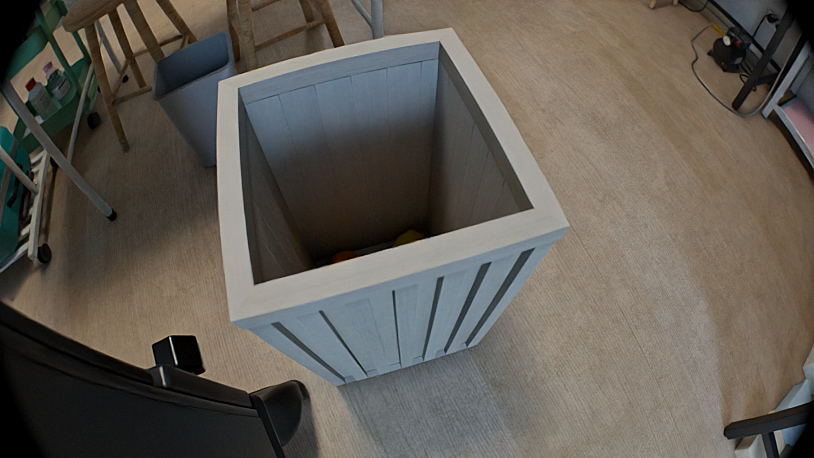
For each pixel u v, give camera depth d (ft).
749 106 3.444
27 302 2.180
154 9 4.133
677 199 2.735
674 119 3.158
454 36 1.294
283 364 2.169
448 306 1.273
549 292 2.393
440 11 3.719
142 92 2.515
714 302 2.335
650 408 2.025
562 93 3.194
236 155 1.047
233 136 1.079
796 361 2.031
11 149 2.078
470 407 2.082
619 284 2.414
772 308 2.281
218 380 2.097
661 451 1.880
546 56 3.428
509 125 1.104
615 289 2.399
